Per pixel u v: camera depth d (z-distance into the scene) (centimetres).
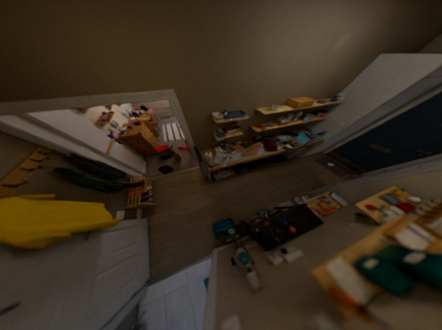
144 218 170.0
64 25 51.5
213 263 109.0
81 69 65.1
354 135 224.0
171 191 211.3
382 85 131.8
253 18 68.8
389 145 190.2
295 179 232.0
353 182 143.8
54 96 71.7
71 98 74.2
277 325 42.0
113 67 68.5
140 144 238.8
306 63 106.8
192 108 111.0
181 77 84.5
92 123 163.0
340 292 38.1
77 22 51.9
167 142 322.1
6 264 55.6
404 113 166.3
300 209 120.8
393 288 36.4
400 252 44.7
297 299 48.8
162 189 214.2
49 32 51.9
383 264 40.9
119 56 65.3
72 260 78.0
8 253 57.6
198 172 244.1
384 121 184.9
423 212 76.2
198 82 91.5
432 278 34.6
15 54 54.2
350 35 96.5
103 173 132.8
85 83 70.9
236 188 216.4
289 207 147.8
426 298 35.2
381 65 127.2
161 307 116.4
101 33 56.5
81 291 75.1
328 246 76.0
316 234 97.1
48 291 63.3
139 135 216.1
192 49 72.6
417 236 52.0
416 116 158.9
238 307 54.9
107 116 180.8
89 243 91.3
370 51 117.8
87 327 70.5
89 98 77.3
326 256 67.7
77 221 82.0
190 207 190.1
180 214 182.0
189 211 185.4
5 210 60.0
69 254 77.8
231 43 76.1
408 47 129.6
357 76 145.8
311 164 262.5
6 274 54.5
